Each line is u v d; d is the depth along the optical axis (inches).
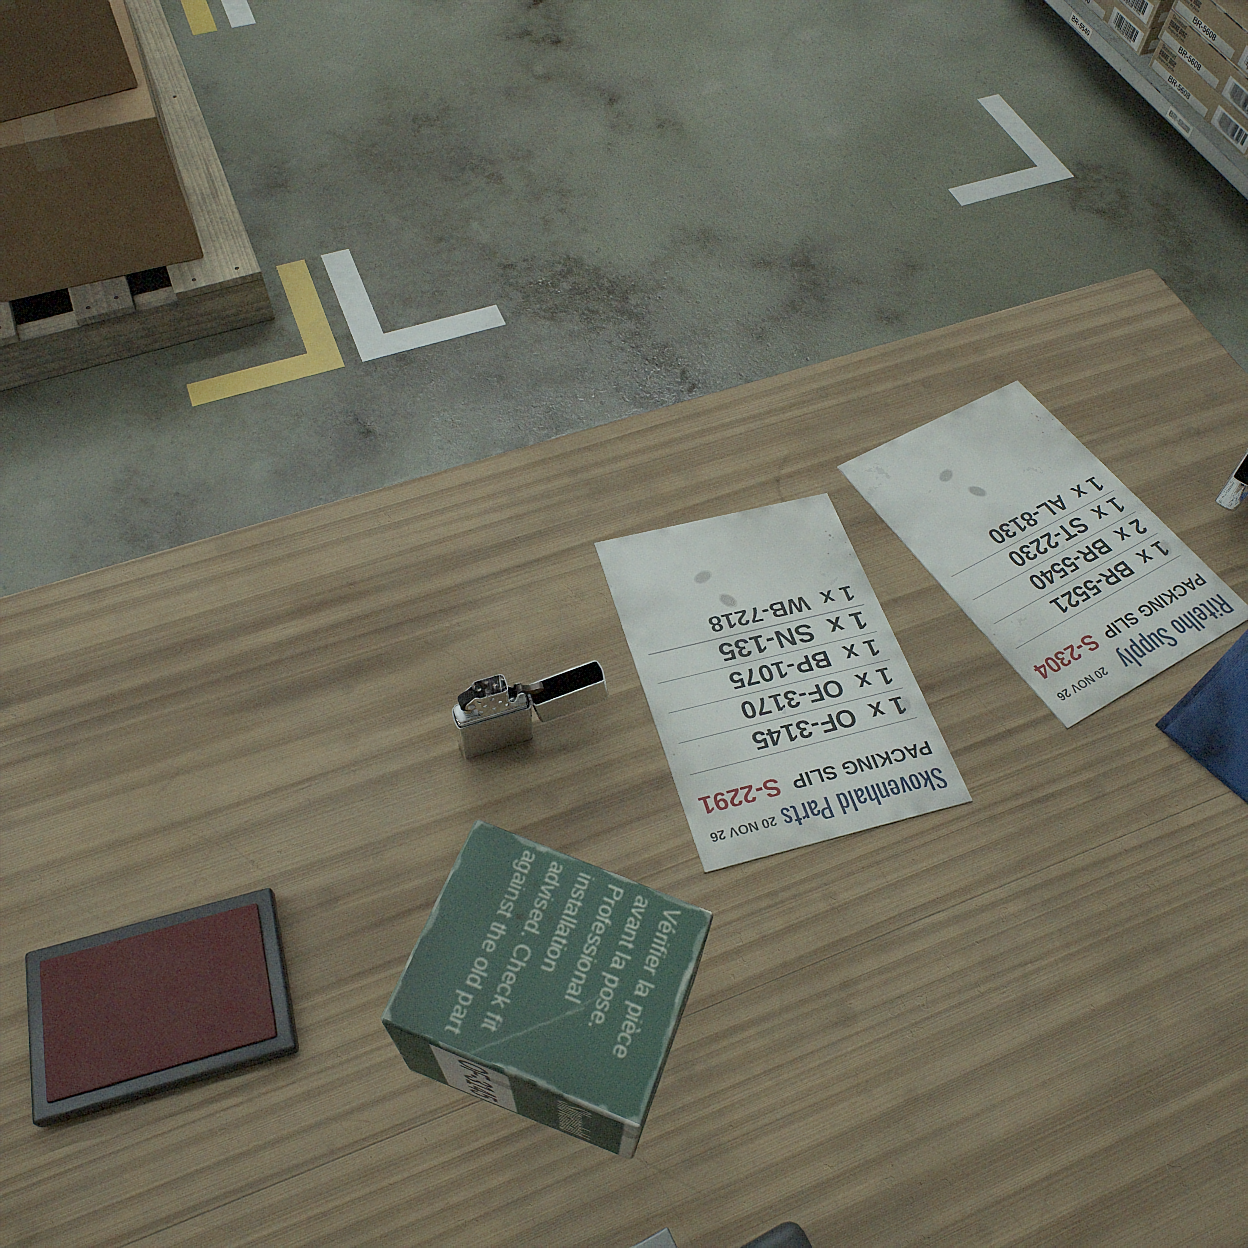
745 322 79.86
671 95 92.95
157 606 24.97
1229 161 83.31
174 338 76.81
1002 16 100.11
